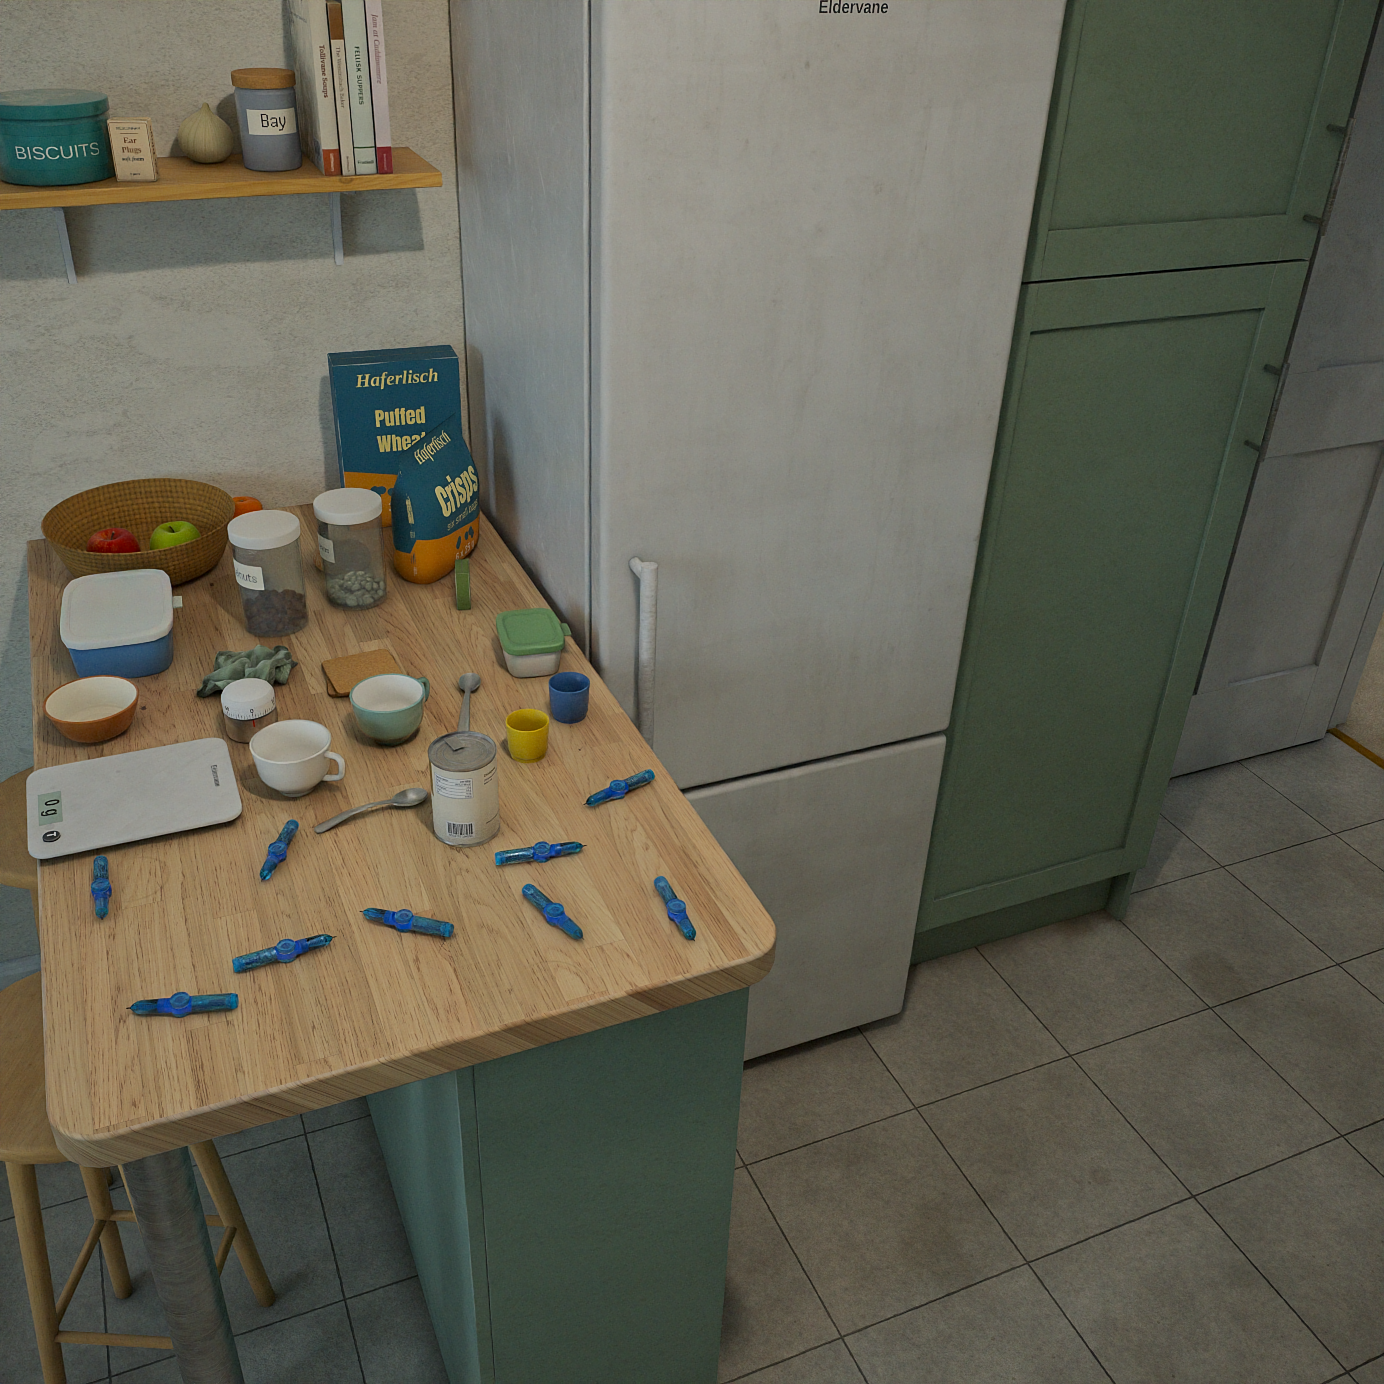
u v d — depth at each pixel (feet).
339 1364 6.253
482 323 6.766
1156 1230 7.029
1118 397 6.752
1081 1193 7.214
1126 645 7.704
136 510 6.819
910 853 7.412
